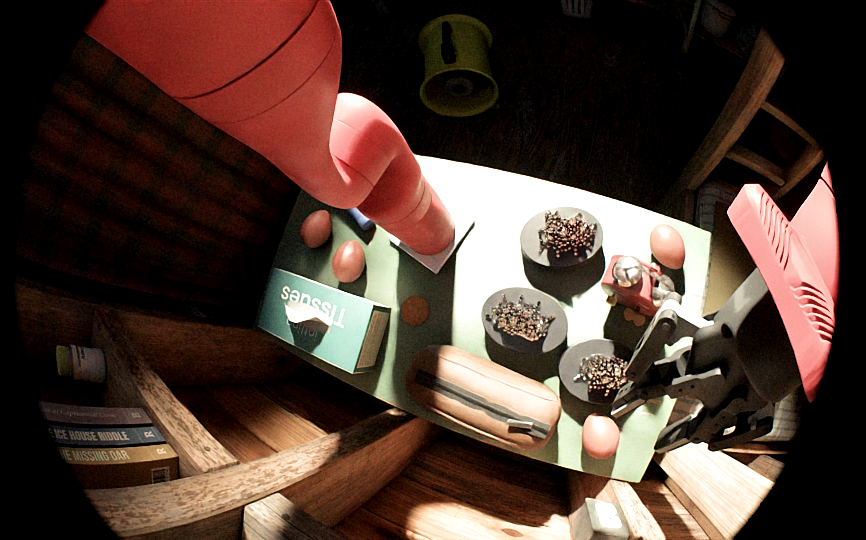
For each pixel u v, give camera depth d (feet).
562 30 5.164
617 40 4.764
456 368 1.411
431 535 1.286
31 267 1.092
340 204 1.027
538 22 5.366
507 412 1.276
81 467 0.324
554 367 1.609
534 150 4.840
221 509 0.522
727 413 0.402
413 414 1.787
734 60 3.787
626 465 1.340
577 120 4.720
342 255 1.908
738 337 0.344
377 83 6.131
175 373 1.673
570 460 1.455
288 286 1.931
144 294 2.362
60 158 0.751
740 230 0.276
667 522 1.445
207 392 1.880
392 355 1.890
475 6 5.945
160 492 0.439
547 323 1.549
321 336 1.789
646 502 1.866
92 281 1.782
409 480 1.840
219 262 2.095
